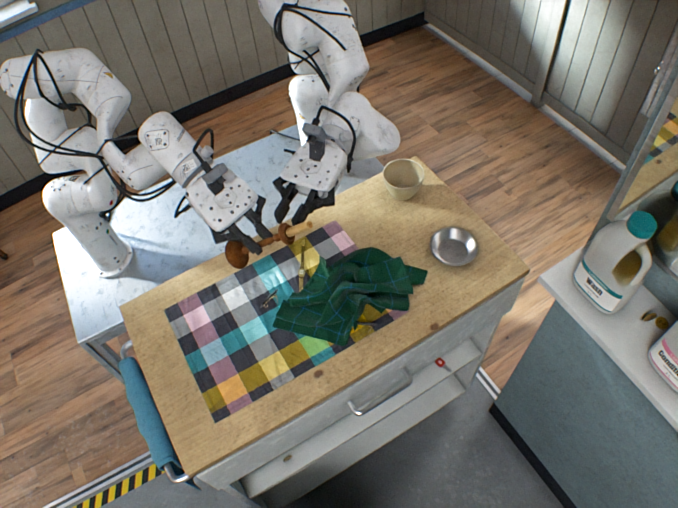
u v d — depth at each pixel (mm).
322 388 975
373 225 1198
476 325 1160
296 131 1602
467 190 2422
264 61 2887
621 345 786
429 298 1073
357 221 1209
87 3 2120
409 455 1732
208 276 1148
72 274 1339
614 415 1098
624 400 1040
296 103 1266
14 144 2391
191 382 1000
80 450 1809
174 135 860
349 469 1719
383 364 1009
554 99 2605
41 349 2079
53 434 1851
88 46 2268
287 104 2906
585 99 2421
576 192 2368
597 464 1260
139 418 1051
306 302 1052
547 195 2369
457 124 2702
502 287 1077
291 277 1129
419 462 1714
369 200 1244
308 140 874
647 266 717
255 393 977
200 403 973
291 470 1318
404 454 1735
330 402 995
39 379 1995
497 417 1759
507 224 2286
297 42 940
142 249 1371
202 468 902
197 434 936
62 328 2135
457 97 2838
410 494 1653
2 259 2398
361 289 1044
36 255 2394
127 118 2667
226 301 1105
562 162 2489
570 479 1443
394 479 1687
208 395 981
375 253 1121
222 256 1178
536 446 1563
